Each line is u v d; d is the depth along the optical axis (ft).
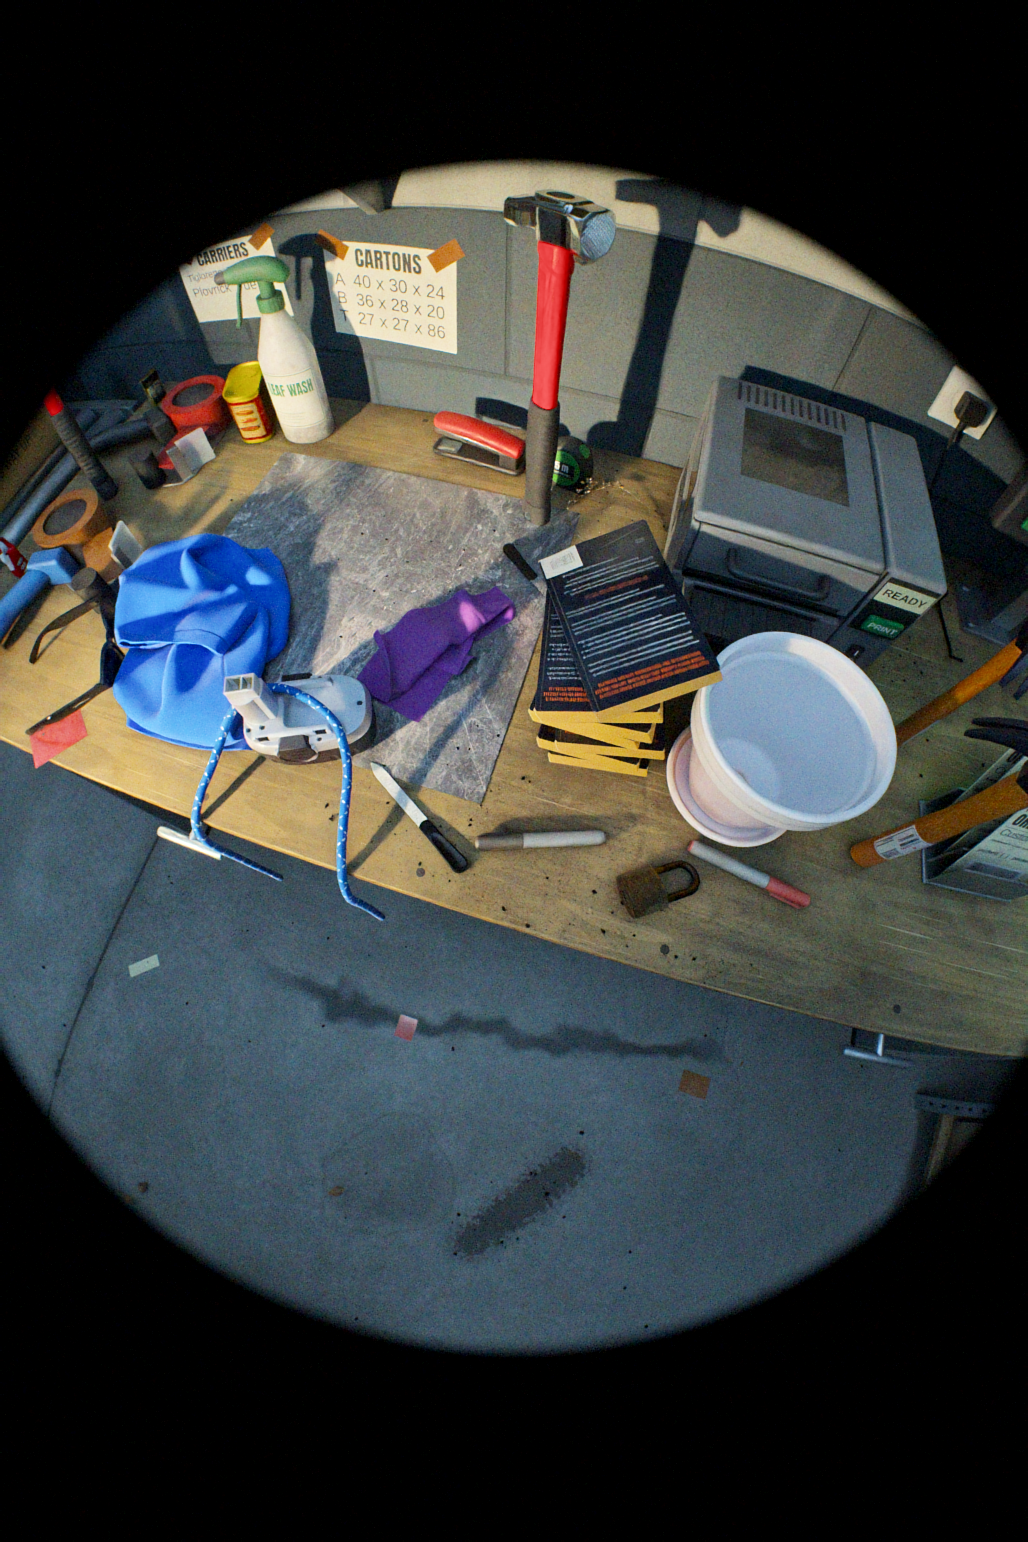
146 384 2.558
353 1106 3.659
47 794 4.504
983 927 1.675
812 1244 3.277
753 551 1.628
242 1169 3.431
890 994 1.588
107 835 4.381
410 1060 3.806
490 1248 3.305
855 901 1.710
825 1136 3.623
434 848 1.744
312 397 2.325
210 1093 3.630
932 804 1.822
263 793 1.800
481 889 1.696
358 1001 3.957
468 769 1.854
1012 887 1.582
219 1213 3.279
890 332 1.639
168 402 2.431
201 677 1.859
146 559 1.961
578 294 1.941
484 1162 3.544
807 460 1.697
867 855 1.680
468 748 1.886
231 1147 3.488
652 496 2.435
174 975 3.957
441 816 1.788
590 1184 3.499
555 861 1.739
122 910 4.134
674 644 1.410
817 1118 3.679
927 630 2.191
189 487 2.403
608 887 1.710
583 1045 3.886
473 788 1.827
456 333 2.232
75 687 1.945
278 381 2.206
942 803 1.795
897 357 1.718
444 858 1.714
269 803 1.786
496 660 2.037
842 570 1.577
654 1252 3.305
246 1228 3.253
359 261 1.994
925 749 1.950
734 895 1.711
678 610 1.448
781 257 1.560
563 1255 3.296
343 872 1.676
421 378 2.490
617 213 1.606
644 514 2.384
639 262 1.760
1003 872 1.613
